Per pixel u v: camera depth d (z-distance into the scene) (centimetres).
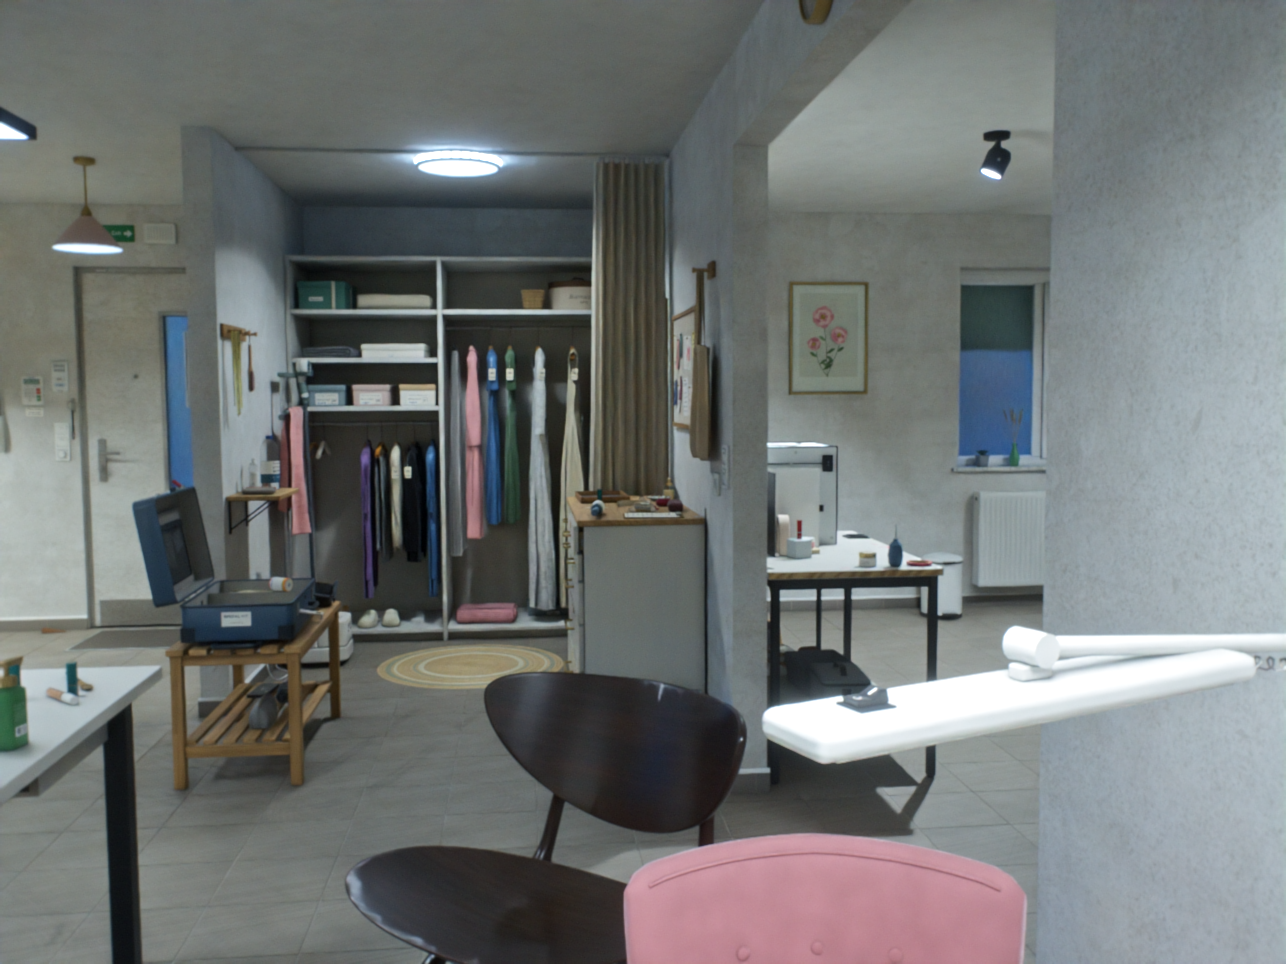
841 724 56.3
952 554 696.3
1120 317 134.7
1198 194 118.9
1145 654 69.4
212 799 388.2
